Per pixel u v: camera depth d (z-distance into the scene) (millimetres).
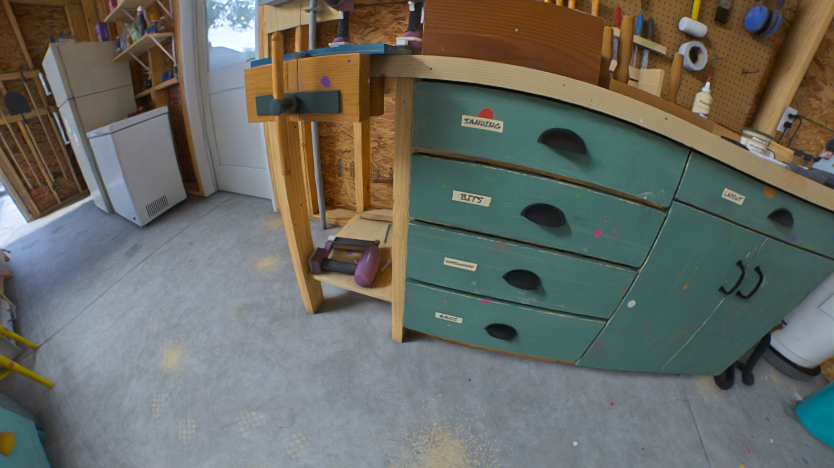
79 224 1491
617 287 577
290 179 771
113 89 1322
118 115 1461
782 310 374
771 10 313
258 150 1704
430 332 867
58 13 1165
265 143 1474
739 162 294
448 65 439
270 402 722
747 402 521
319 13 967
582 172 479
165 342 808
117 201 1475
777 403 467
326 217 1631
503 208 579
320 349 928
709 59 534
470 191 583
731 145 289
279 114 444
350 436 669
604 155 444
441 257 697
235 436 592
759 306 408
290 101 454
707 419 531
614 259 545
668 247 474
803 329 508
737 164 298
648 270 522
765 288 380
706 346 548
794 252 303
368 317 1074
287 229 847
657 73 559
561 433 652
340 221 1606
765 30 351
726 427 478
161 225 1547
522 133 484
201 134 1711
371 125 1385
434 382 846
